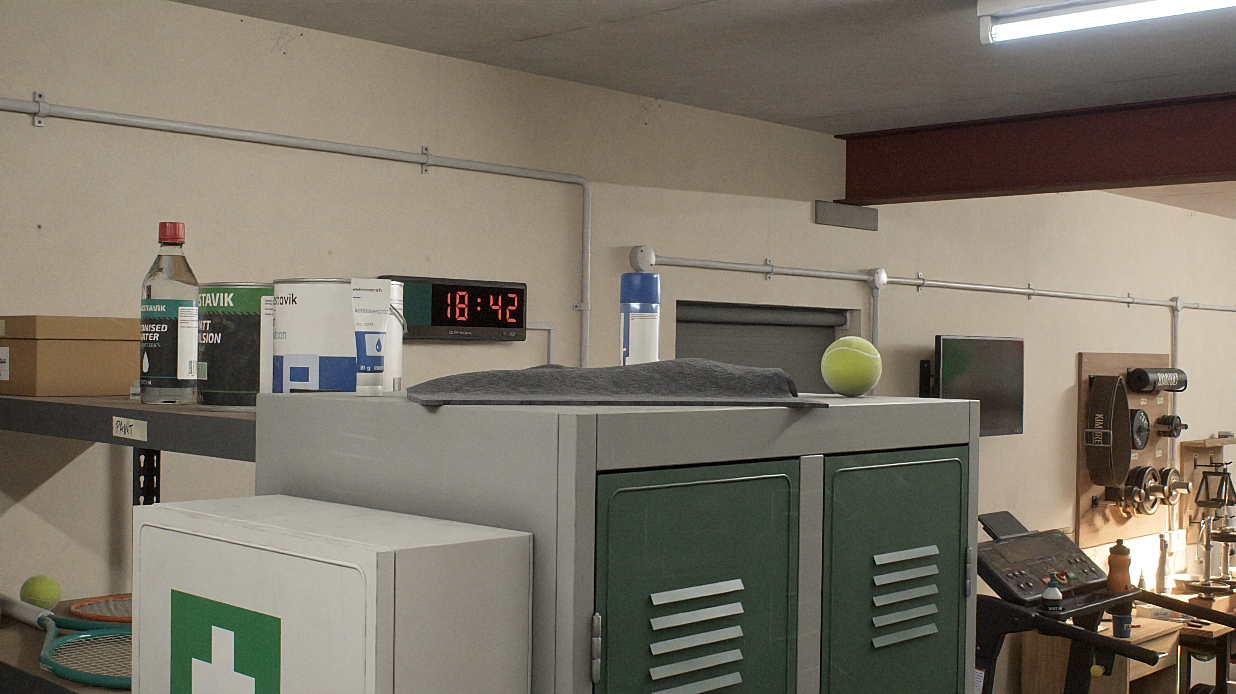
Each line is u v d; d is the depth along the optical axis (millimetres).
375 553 985
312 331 1566
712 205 3827
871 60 3132
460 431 1155
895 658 1381
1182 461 6132
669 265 3704
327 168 2932
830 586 1300
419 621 1012
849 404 1321
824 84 3425
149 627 1211
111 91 2586
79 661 2013
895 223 4478
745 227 3931
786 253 4067
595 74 3346
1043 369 5207
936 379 4446
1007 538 4476
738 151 3905
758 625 1223
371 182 3013
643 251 3585
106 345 2122
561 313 3423
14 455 2463
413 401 1235
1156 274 5934
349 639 1005
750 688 1216
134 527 1231
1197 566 6298
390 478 1220
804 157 4126
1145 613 5230
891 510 1372
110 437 1763
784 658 1250
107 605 2445
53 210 2509
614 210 3552
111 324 2123
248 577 1100
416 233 3102
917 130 4060
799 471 1265
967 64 3154
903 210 4511
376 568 984
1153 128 3610
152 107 2645
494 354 3269
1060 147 3790
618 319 3567
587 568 1071
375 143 3019
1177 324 6048
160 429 1674
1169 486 5853
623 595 1100
